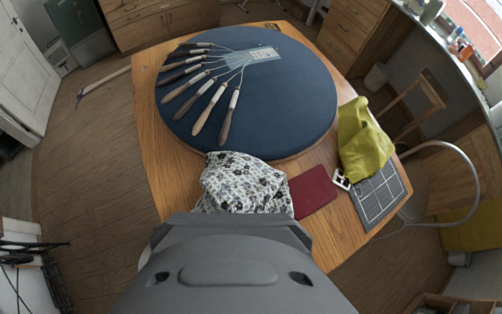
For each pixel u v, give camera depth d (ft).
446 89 2.893
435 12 1.296
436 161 2.639
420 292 2.701
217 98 0.955
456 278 2.391
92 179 2.946
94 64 4.107
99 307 2.006
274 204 0.918
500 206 1.178
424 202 2.011
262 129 0.980
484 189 1.442
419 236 3.288
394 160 1.181
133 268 2.518
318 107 1.092
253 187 0.725
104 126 3.392
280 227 0.367
